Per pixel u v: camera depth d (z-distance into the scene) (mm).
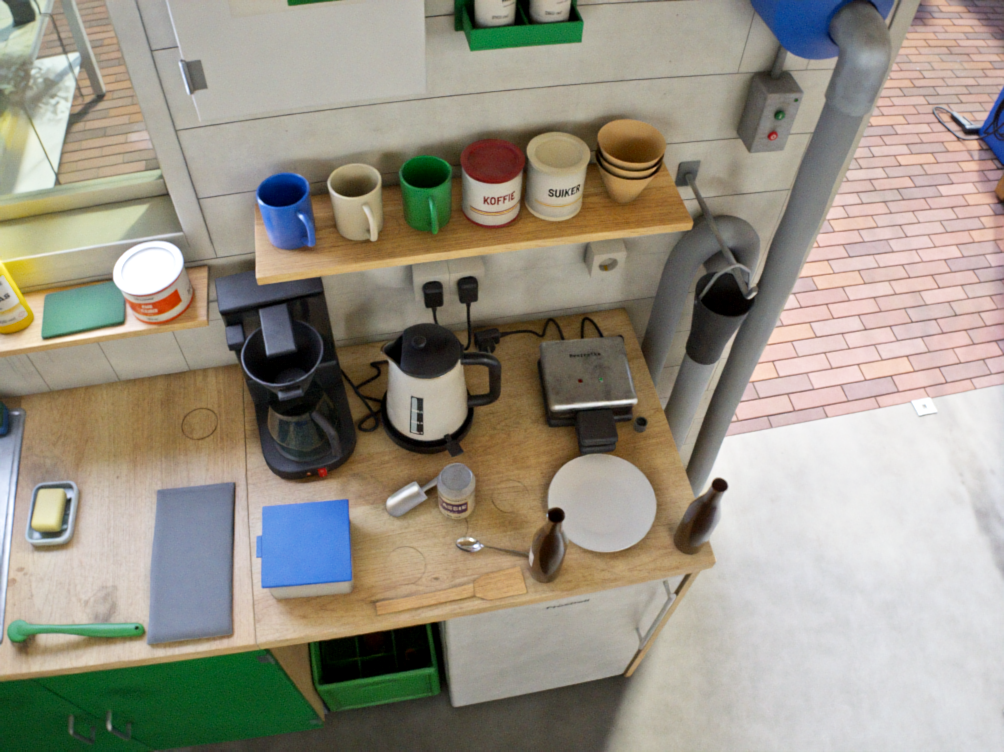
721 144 1458
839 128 1146
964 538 2461
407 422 1526
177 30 924
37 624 1314
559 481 1535
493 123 1325
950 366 2859
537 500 1529
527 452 1588
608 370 1597
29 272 1360
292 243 1282
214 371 1676
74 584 1398
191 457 1558
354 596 1411
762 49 1296
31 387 1611
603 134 1322
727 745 2100
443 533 1486
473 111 1298
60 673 1326
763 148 1400
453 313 1707
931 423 2712
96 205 1411
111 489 1511
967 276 3125
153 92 1137
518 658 1812
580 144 1302
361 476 1548
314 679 1923
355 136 1291
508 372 1695
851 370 2836
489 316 1738
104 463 1543
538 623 1618
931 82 3913
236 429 1598
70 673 1333
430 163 1303
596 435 1528
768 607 2329
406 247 1306
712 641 2269
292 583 1343
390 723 2119
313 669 1937
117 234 1366
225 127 1224
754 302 1502
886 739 2102
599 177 1415
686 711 2153
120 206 1406
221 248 1427
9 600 1372
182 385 1654
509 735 2110
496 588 1425
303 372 1435
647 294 1784
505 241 1319
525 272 1646
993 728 2109
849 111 1114
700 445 1923
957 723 2122
